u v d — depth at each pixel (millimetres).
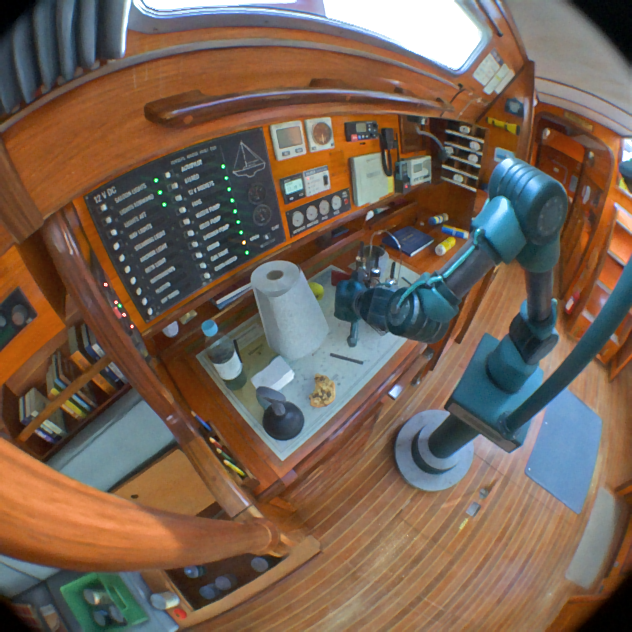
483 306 1948
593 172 1284
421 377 1474
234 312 891
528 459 1044
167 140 259
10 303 183
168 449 737
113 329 313
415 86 429
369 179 887
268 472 532
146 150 248
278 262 665
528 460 1040
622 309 193
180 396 633
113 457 593
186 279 636
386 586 756
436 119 992
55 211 202
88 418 610
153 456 700
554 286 2059
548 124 1848
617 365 1099
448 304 356
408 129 1070
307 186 757
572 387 1269
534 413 441
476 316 1880
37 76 52
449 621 496
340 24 202
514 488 957
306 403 649
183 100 201
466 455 1143
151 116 197
